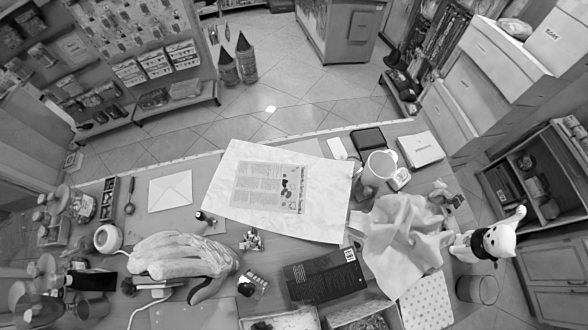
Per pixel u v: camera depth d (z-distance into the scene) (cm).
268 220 50.3
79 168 154.1
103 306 34.3
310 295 38.7
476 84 87.3
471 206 141.5
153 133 175.0
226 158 58.3
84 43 102.3
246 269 44.4
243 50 165.4
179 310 38.2
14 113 100.0
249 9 320.1
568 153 70.7
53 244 39.1
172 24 114.3
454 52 107.0
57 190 39.0
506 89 66.8
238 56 171.3
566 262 69.7
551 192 99.6
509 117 76.5
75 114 152.6
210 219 46.7
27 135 109.1
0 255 95.6
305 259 45.9
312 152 59.7
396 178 52.3
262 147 60.3
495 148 155.1
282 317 39.1
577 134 69.4
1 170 82.9
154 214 49.4
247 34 263.6
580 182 64.8
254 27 275.7
